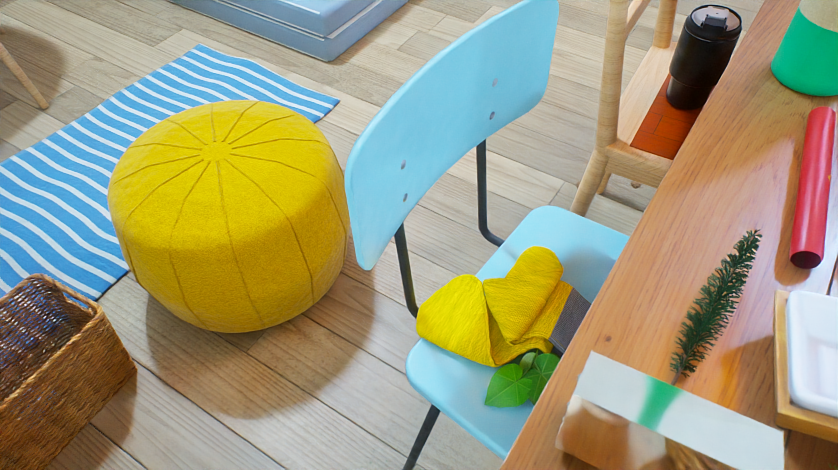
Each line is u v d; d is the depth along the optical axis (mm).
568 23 2120
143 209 1115
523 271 822
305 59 2012
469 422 717
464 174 1639
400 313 1353
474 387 745
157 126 1275
